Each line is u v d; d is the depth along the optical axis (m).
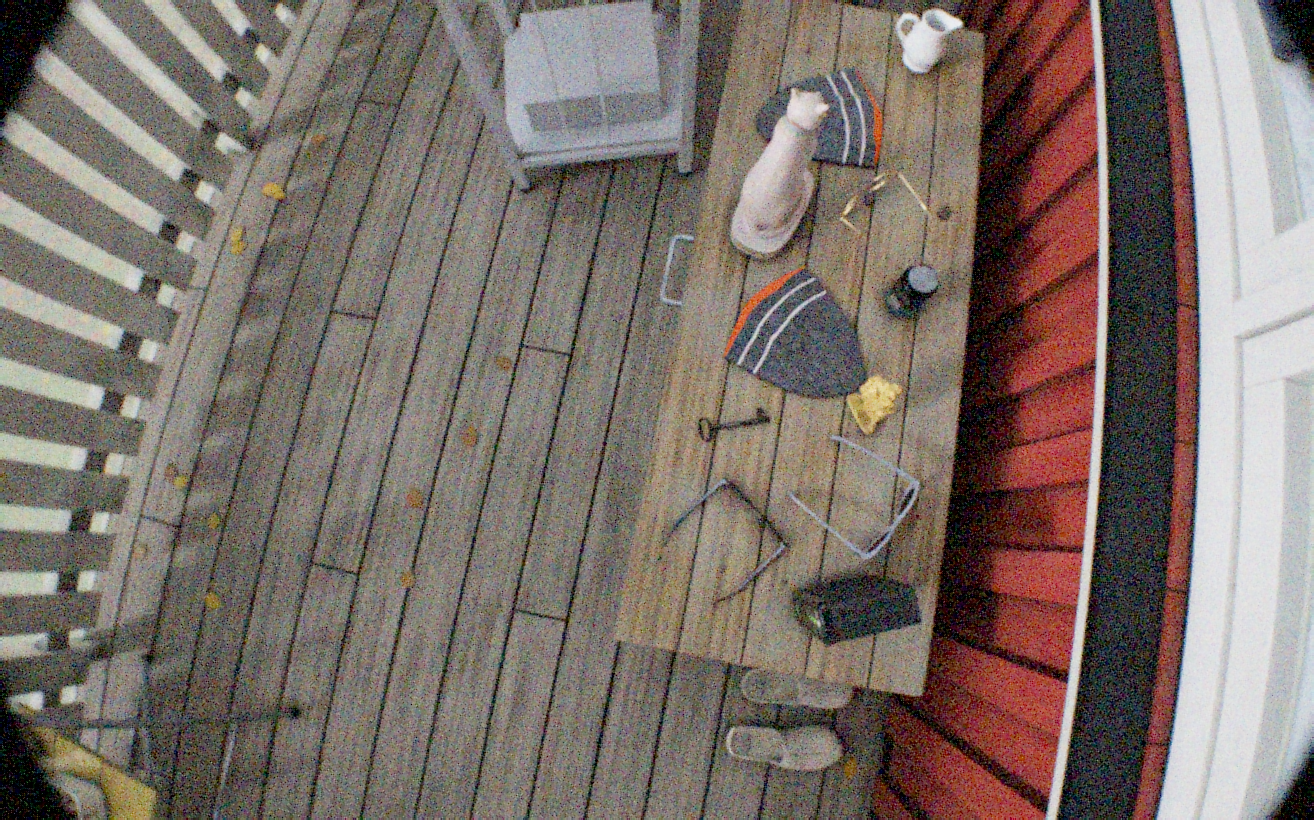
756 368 1.020
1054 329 1.000
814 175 1.092
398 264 1.559
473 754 1.344
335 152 1.623
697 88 1.648
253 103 1.659
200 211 1.478
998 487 1.055
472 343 1.519
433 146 1.622
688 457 1.001
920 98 1.122
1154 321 0.713
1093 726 0.634
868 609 0.836
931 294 0.952
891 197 1.084
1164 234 0.732
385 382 1.502
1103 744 0.627
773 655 0.944
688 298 1.051
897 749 1.286
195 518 1.442
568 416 1.485
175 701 1.359
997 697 0.914
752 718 1.357
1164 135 0.757
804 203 1.040
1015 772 0.851
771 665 0.942
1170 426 0.685
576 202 1.587
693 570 0.970
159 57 1.231
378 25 1.701
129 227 1.273
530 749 1.346
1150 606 0.649
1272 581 0.539
